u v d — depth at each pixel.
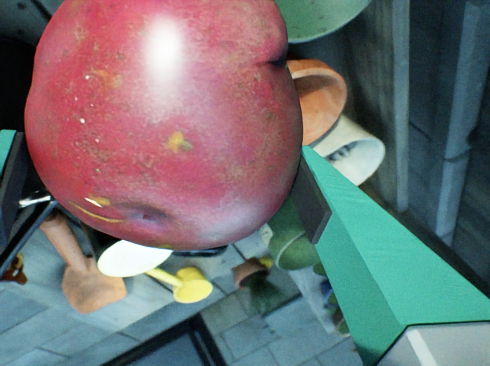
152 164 0.102
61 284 0.627
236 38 0.099
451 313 0.096
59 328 2.403
